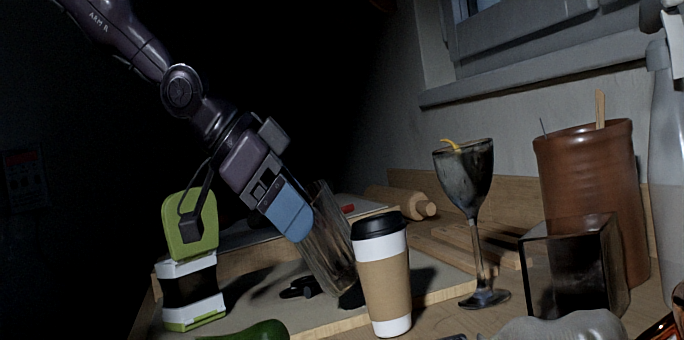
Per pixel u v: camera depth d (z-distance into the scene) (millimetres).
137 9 2934
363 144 2395
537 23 1201
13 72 2843
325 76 2874
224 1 3004
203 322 1001
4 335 2848
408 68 1771
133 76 2934
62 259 2888
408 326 797
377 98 2117
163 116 2960
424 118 1709
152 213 2956
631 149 768
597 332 493
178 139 2973
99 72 2908
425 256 1094
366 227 779
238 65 3018
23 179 2804
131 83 2933
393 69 1903
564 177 766
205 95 805
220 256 1374
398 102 1906
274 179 873
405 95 1833
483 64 1502
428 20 1660
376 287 783
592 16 1076
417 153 1810
